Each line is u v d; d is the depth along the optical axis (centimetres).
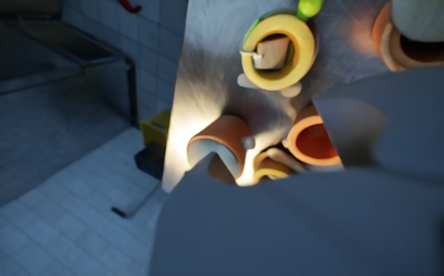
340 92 6.1
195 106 23.2
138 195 132.8
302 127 14.2
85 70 105.4
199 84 20.9
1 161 90.3
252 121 20.6
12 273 86.4
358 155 6.5
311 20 12.3
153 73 139.2
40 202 110.7
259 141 21.9
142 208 127.0
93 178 131.5
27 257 91.8
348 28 12.5
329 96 6.4
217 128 17.1
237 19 15.2
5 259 89.0
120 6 117.5
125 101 151.4
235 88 19.1
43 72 87.3
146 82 148.6
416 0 7.3
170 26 110.0
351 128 5.9
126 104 154.6
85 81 109.0
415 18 7.7
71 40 120.3
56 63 95.8
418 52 9.9
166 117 136.5
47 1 130.7
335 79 14.6
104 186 129.8
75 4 133.5
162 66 131.1
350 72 13.9
